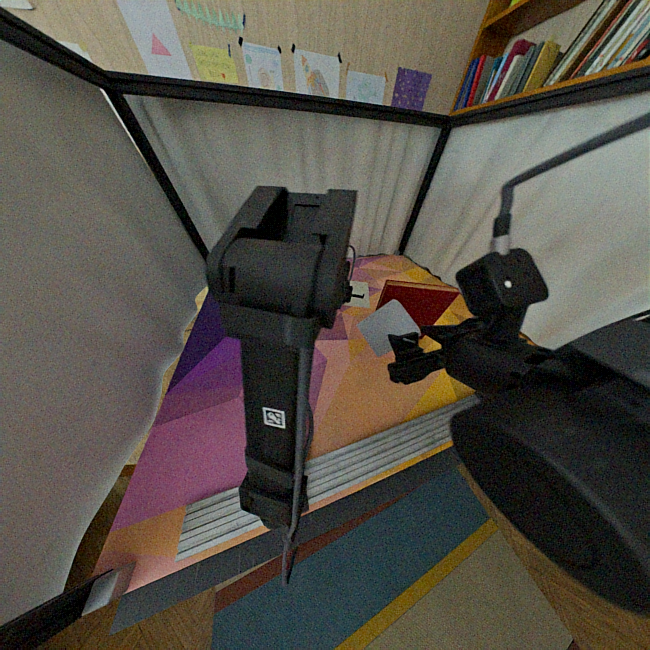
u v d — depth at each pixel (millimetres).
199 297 1130
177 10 669
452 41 948
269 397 117
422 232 889
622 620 563
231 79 827
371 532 705
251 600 581
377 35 860
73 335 260
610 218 364
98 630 533
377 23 833
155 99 423
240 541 234
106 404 270
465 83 1058
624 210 347
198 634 535
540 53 763
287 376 108
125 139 424
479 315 122
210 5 682
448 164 688
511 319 115
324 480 272
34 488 194
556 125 407
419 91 1064
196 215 639
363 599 588
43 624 157
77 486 230
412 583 614
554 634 542
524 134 461
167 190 532
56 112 297
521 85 840
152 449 309
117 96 384
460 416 84
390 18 833
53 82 295
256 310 86
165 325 446
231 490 259
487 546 679
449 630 547
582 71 686
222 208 645
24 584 178
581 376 75
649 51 562
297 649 520
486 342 125
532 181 473
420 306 424
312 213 128
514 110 444
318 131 560
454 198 688
